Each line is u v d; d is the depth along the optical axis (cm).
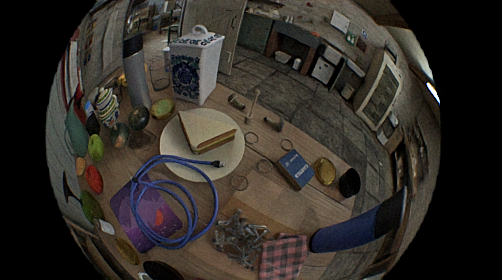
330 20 159.7
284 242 22.0
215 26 141.6
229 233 23.6
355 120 203.9
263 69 219.7
